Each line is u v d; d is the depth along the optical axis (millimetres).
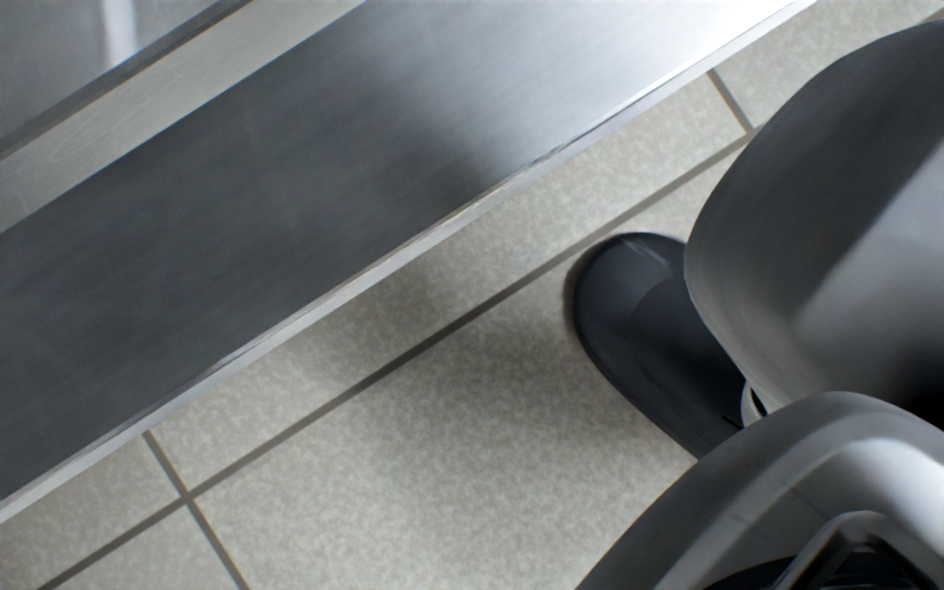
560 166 1262
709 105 1263
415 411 1253
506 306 1257
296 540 1249
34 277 1062
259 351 1078
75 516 1253
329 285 1058
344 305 1259
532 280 1257
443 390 1254
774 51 1265
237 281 1059
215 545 1250
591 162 1262
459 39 1066
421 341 1256
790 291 582
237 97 1066
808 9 1266
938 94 573
